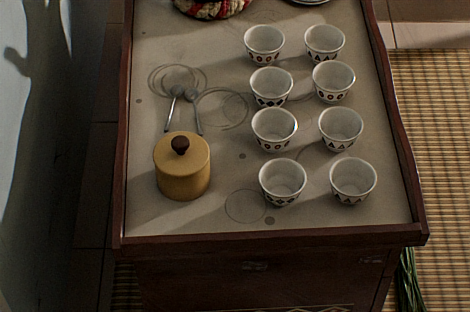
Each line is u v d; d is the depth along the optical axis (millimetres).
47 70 1315
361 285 1135
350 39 1243
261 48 1220
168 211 1034
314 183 1061
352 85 1178
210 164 1084
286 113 1086
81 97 1607
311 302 1171
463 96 1750
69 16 1491
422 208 1005
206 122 1133
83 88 1629
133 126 1129
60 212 1409
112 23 1926
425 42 1871
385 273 1110
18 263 1133
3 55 1063
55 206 1370
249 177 1069
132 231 1014
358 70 1198
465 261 1477
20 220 1145
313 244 992
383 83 1159
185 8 1263
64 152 1445
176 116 1141
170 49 1231
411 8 1951
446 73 1797
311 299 1163
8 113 1086
